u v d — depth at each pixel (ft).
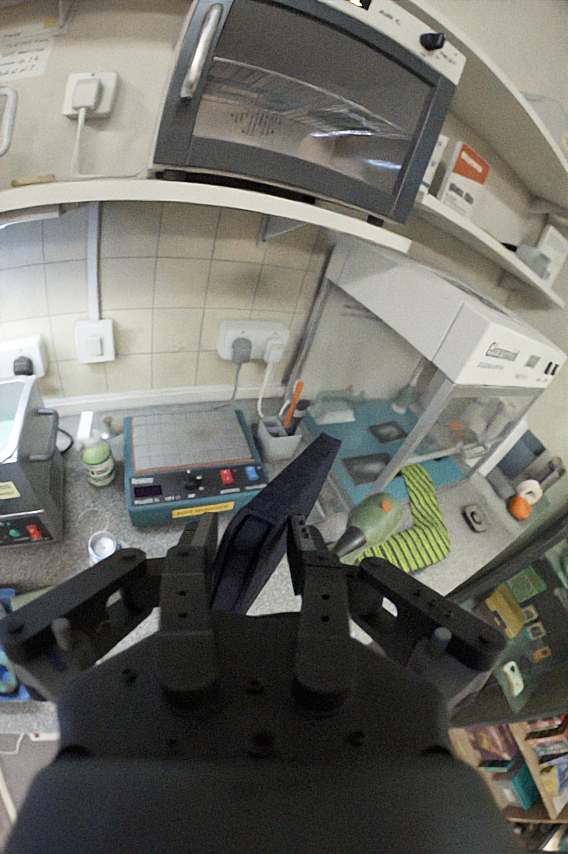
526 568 2.800
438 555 1.831
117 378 1.956
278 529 0.426
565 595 2.369
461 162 1.281
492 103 0.795
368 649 0.208
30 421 1.064
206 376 2.265
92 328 1.540
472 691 0.186
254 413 2.425
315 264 1.899
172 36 0.546
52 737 1.828
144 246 1.411
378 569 0.323
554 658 2.315
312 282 2.030
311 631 0.205
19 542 1.152
